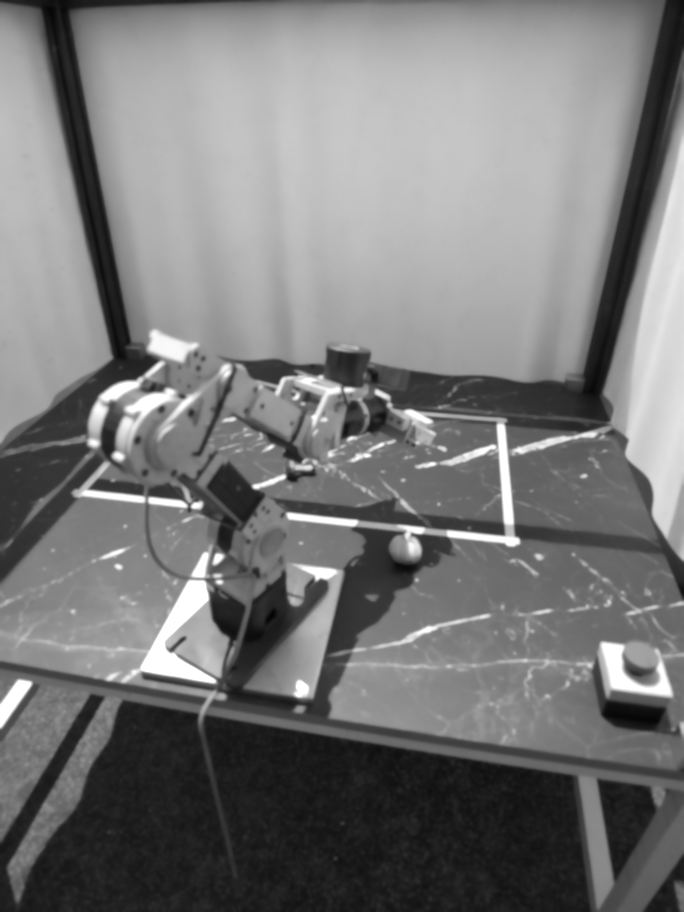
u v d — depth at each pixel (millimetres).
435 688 734
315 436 728
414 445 889
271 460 1172
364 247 1387
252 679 729
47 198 1291
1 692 1526
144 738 1422
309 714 706
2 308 1194
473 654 777
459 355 1475
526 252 1319
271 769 1359
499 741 674
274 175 1332
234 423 1298
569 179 1229
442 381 1474
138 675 750
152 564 923
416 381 1474
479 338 1455
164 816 1268
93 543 964
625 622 821
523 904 1126
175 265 1482
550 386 1450
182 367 609
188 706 760
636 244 1221
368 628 815
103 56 1254
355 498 1067
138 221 1431
